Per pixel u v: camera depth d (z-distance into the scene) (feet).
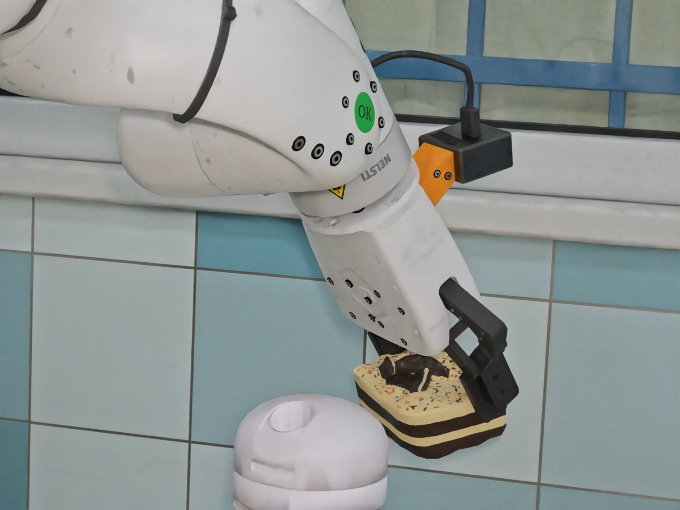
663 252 4.314
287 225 4.584
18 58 2.432
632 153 4.385
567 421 4.441
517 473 4.497
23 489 4.912
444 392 3.474
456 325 3.348
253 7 2.593
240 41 2.557
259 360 4.657
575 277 4.385
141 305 4.733
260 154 2.773
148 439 4.781
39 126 4.837
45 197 4.726
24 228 4.802
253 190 2.871
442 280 3.258
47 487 4.889
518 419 4.477
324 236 3.327
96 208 4.732
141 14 2.507
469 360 3.337
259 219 4.603
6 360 4.872
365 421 3.068
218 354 4.688
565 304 4.402
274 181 2.812
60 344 4.818
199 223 4.653
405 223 3.186
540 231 4.345
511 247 4.421
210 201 4.583
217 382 4.700
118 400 4.791
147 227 4.697
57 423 4.854
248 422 3.075
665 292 4.326
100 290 4.762
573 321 4.402
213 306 4.674
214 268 4.658
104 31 2.480
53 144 4.833
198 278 4.675
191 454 4.750
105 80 2.509
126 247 4.723
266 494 3.012
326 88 2.692
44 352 4.835
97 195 4.673
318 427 3.009
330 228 3.213
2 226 4.820
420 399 3.444
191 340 4.705
